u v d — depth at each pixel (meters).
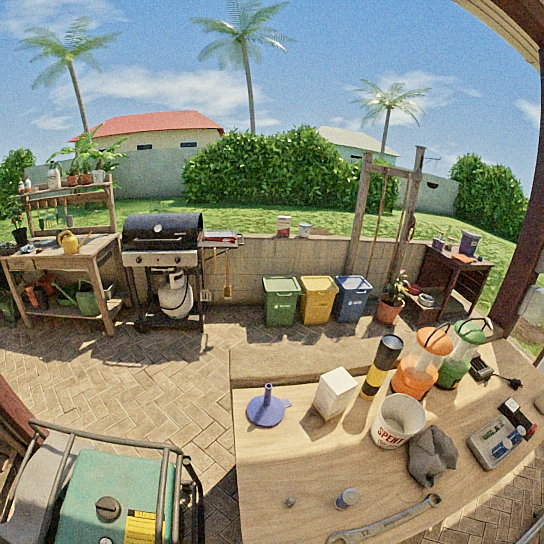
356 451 0.419
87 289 1.873
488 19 0.411
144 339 1.941
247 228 5.161
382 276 2.632
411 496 0.300
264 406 0.499
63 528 0.293
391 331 2.210
